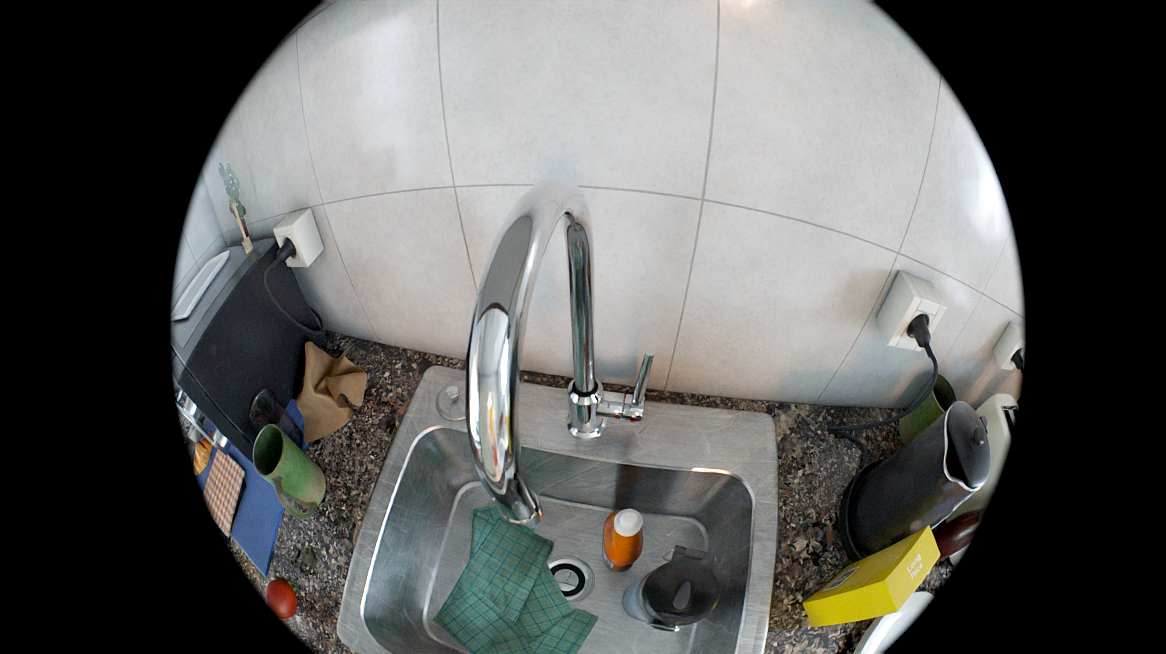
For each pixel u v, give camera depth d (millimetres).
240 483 314
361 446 439
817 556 326
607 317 446
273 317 408
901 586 145
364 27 191
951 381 394
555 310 452
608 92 259
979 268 239
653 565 488
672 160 296
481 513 545
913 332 293
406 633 310
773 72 209
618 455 453
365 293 496
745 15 175
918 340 280
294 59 194
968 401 417
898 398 454
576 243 273
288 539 293
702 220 333
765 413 488
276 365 421
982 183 165
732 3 169
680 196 320
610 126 282
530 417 491
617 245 372
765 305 388
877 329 370
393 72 244
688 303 408
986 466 154
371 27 194
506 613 415
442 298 472
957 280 270
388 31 203
